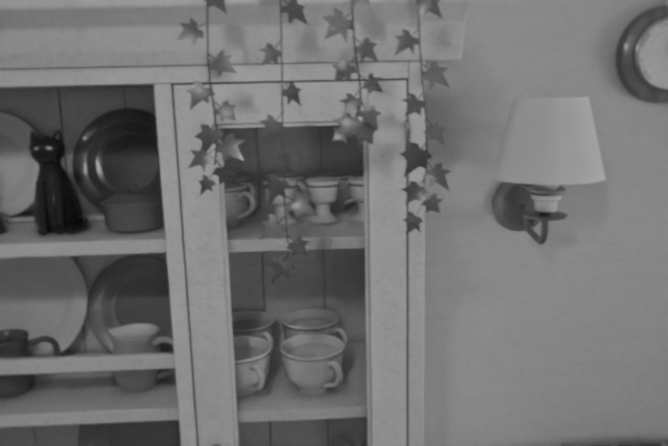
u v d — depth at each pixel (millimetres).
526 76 1032
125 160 987
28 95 977
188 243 772
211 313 790
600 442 1165
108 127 981
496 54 1023
